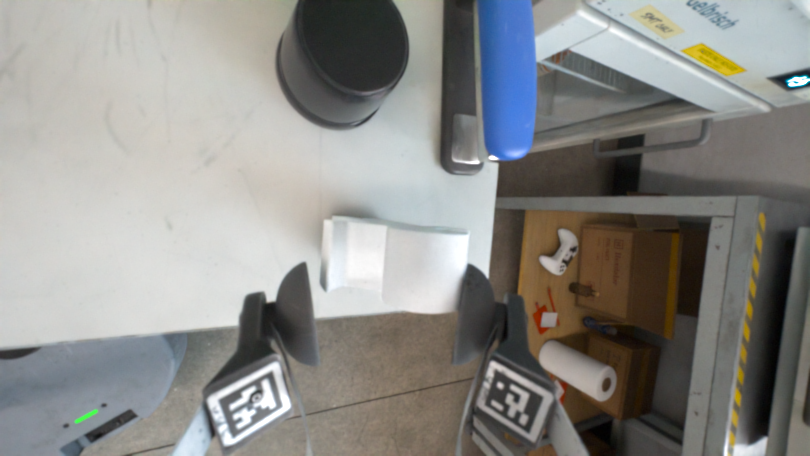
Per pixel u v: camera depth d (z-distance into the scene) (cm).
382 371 106.5
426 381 114.8
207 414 8.1
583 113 75.2
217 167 16.8
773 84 42.1
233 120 16.9
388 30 14.9
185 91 15.9
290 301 10.5
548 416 8.5
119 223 15.2
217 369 84.5
